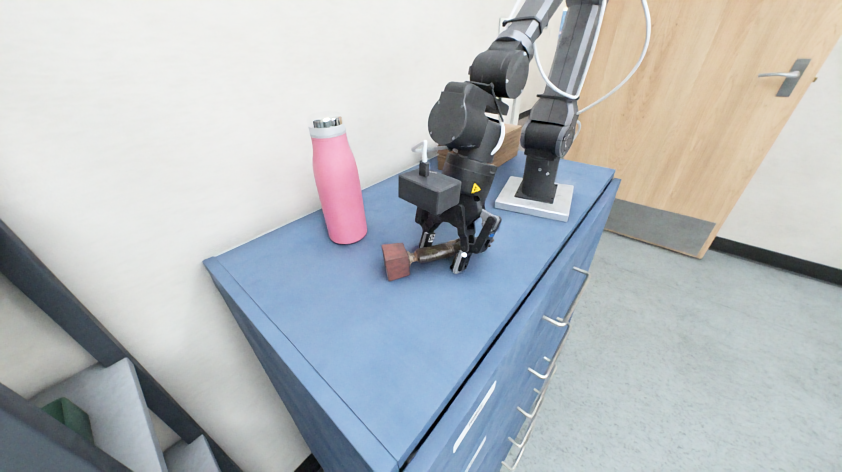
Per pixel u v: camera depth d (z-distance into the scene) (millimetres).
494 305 397
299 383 331
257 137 506
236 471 680
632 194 1870
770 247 1682
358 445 266
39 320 380
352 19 565
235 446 692
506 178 745
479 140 367
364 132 675
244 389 658
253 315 397
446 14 749
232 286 446
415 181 346
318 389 310
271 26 468
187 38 398
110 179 387
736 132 1456
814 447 982
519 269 456
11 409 180
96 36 340
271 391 720
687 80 1490
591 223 597
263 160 526
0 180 323
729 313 1448
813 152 1436
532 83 4777
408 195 362
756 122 1399
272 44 477
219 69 436
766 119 1375
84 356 427
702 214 1682
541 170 574
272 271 472
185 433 553
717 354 1270
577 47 490
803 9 1189
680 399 1121
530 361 572
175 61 397
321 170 450
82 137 357
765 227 1660
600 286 1629
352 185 476
